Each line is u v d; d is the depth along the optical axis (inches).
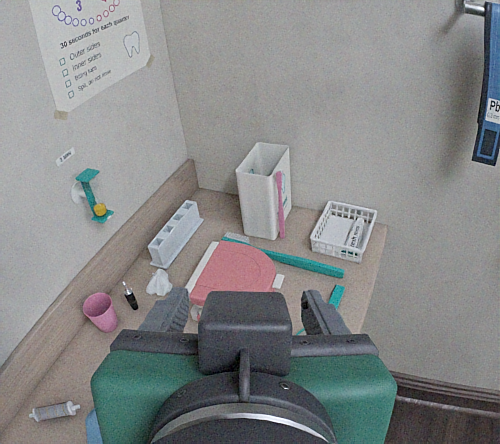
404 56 26.78
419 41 25.43
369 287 31.64
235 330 4.92
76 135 27.53
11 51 19.85
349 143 33.88
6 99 20.69
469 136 28.22
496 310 37.66
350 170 35.59
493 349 41.49
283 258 34.31
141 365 5.18
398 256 39.40
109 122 30.59
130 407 4.73
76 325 30.03
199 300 27.87
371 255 34.46
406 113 29.73
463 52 24.21
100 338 29.79
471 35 23.02
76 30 24.37
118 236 33.65
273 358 4.98
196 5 30.98
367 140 32.92
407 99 28.94
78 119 27.32
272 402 4.05
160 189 38.70
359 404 4.76
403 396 54.94
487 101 22.14
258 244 37.02
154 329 7.51
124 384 4.75
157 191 38.48
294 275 33.59
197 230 39.39
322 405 4.65
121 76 30.38
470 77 25.17
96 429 23.08
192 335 6.42
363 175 35.31
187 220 38.11
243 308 5.43
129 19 29.15
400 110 29.82
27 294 25.49
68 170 27.56
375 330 48.50
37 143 24.17
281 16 28.88
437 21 23.69
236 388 4.20
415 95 28.40
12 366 23.50
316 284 32.55
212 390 4.22
